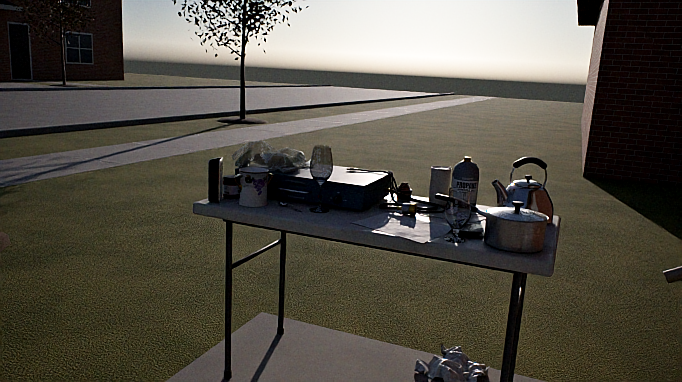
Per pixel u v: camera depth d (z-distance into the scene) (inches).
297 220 72.17
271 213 74.56
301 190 80.36
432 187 84.33
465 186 80.70
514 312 67.53
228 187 80.89
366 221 73.01
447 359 93.42
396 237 67.13
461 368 89.29
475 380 86.92
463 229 68.81
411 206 76.87
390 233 68.17
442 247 64.95
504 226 63.08
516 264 61.89
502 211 64.83
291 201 81.82
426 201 84.45
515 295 67.07
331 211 77.29
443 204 84.41
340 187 77.83
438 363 90.22
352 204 77.57
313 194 79.71
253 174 76.31
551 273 60.67
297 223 72.03
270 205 78.81
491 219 64.51
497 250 63.78
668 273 130.77
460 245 64.92
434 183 83.96
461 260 64.36
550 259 61.58
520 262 61.68
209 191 78.32
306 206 79.34
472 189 80.92
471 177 80.42
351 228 69.56
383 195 85.08
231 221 78.47
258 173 76.45
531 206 75.24
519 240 62.71
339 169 87.89
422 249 65.92
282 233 96.61
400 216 76.40
